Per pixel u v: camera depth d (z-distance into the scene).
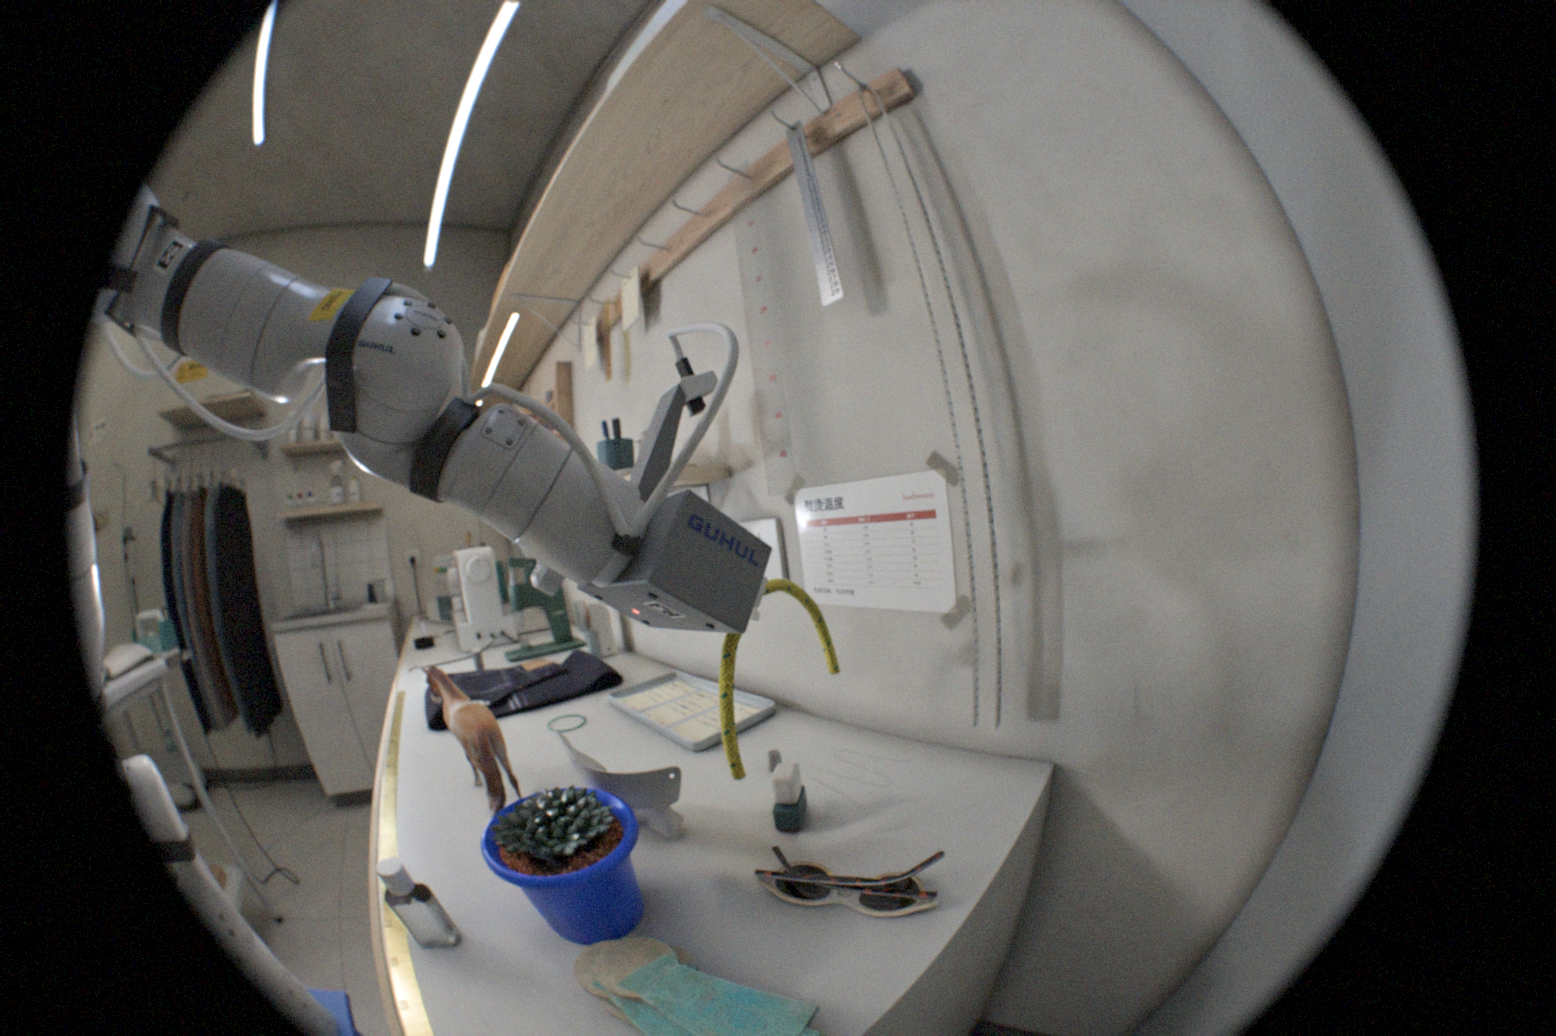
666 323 0.773
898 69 0.352
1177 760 0.242
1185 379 0.243
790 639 0.605
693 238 0.670
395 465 0.193
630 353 0.885
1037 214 0.310
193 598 0.552
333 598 1.312
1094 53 0.191
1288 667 0.167
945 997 0.185
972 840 0.270
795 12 0.334
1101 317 0.290
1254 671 0.196
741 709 0.620
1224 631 0.224
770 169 0.527
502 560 2.041
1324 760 0.095
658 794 0.290
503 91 1.061
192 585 0.560
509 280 0.903
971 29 0.276
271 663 1.001
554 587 0.292
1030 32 0.229
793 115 0.500
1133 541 0.292
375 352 0.148
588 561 0.242
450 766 0.426
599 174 0.635
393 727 0.509
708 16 0.327
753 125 0.562
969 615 0.414
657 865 0.290
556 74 1.083
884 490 0.476
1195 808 0.213
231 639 0.671
